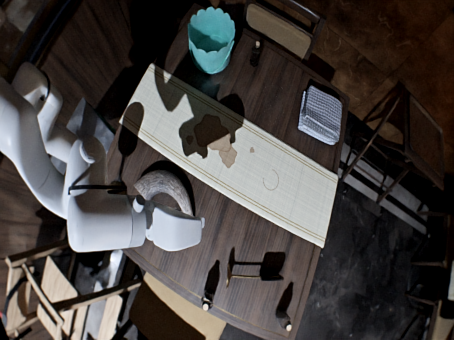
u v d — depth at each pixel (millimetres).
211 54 634
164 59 711
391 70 1149
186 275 544
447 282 1141
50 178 214
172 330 681
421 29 828
